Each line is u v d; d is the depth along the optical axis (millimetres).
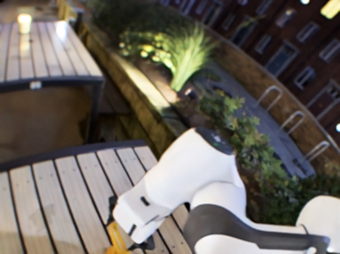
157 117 1160
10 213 445
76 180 594
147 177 331
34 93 1408
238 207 295
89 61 899
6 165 472
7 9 1668
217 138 277
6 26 648
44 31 833
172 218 744
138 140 806
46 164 553
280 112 4806
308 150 4736
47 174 545
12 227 438
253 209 1200
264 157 1352
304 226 293
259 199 1278
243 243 283
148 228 413
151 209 332
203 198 301
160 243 669
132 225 418
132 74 1204
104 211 609
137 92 1240
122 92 1377
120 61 1228
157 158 1370
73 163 608
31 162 525
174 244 695
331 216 305
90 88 1212
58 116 1472
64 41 882
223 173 304
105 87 1299
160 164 307
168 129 1133
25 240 450
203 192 314
